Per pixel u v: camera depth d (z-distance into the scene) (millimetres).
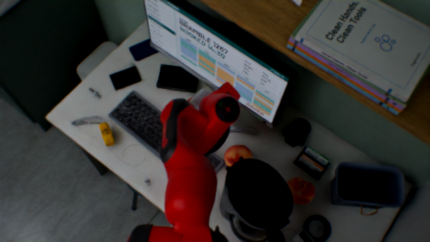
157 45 1465
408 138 1261
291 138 1482
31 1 1634
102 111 1508
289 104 1543
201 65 1365
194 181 846
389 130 1291
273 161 1451
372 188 1419
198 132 1093
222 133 1107
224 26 1143
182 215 809
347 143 1487
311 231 1359
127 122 1472
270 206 1092
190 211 807
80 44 2061
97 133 1473
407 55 862
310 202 1397
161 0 1209
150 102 1529
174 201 814
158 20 1316
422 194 1334
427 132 862
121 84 1543
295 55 929
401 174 1300
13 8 1581
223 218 1367
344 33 880
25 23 1676
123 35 2073
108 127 1426
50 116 1494
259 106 1324
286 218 1086
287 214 1089
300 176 1433
